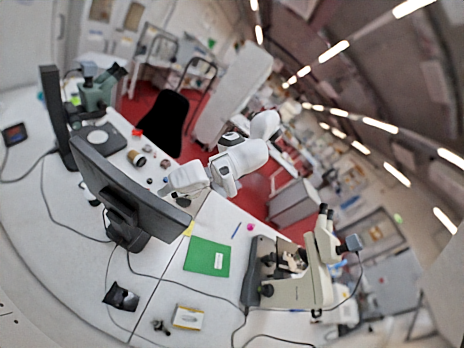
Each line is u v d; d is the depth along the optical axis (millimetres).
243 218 728
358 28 986
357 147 5174
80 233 214
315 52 2753
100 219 287
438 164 730
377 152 3913
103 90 273
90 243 225
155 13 1135
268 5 1957
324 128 8552
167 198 517
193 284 353
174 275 339
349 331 425
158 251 361
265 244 614
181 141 851
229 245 556
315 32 1475
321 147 8191
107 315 136
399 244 1730
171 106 710
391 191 2718
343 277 922
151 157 587
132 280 248
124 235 251
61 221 184
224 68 5322
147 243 354
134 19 869
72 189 255
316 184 3677
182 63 2433
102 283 185
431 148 797
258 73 1341
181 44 2154
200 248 456
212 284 389
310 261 349
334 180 4602
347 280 933
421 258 1008
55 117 164
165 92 654
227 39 3453
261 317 370
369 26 534
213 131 1934
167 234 241
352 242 279
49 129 235
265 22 2921
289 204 1725
